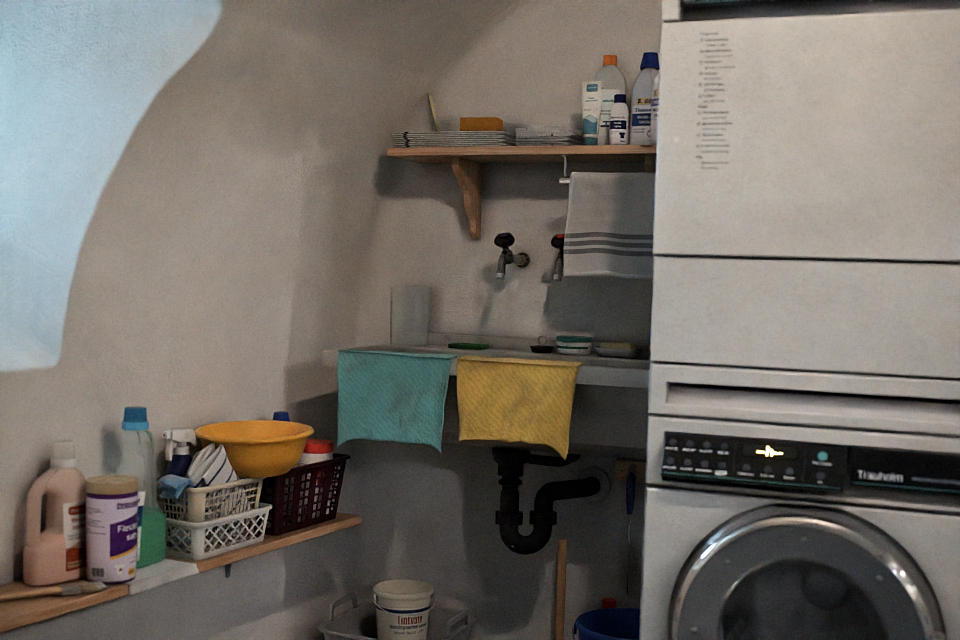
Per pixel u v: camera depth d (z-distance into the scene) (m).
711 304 2.172
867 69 2.055
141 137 2.525
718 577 2.137
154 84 2.514
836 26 2.072
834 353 2.093
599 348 3.073
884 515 2.069
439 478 3.373
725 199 2.153
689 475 2.164
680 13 2.184
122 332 2.615
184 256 2.750
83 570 2.420
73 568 2.396
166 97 2.532
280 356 3.125
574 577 3.229
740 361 2.155
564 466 3.232
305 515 3.039
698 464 2.166
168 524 2.622
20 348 2.472
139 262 2.626
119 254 2.571
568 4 3.190
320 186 3.133
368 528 3.462
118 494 2.371
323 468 3.005
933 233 2.022
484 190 3.297
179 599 2.827
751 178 2.135
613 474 3.182
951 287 2.018
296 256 3.124
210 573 2.921
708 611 2.149
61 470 2.386
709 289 2.173
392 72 3.134
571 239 2.977
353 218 3.311
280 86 2.812
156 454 2.739
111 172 2.494
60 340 2.468
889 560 2.019
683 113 2.177
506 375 2.800
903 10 2.062
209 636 2.928
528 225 3.252
